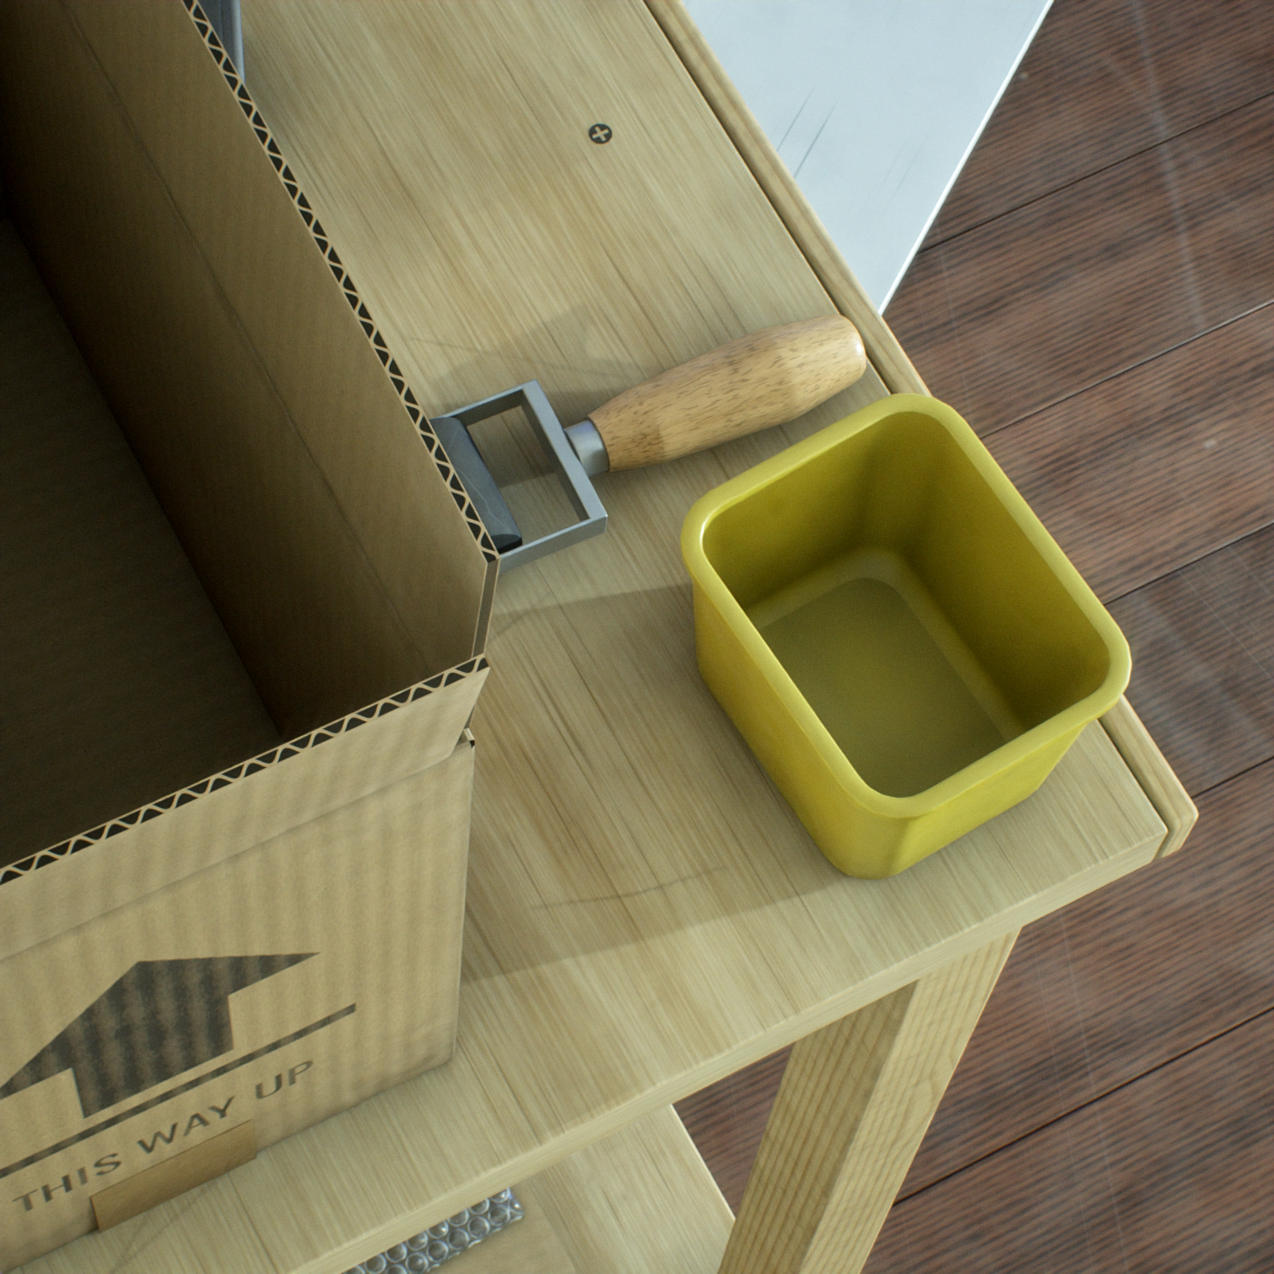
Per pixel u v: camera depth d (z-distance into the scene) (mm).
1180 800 1115
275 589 999
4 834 1081
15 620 1110
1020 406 2196
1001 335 2216
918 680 1122
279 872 857
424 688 761
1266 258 2250
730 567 1091
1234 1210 1998
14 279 1158
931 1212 1986
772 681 1029
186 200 885
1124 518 2169
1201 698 2124
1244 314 2233
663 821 1101
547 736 1110
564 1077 1066
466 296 1172
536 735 1110
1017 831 1107
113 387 1115
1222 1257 1986
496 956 1080
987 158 2267
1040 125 2280
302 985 935
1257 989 2052
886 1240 1978
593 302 1174
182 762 1094
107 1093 935
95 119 948
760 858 1098
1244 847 2087
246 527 999
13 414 1139
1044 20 2312
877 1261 1973
